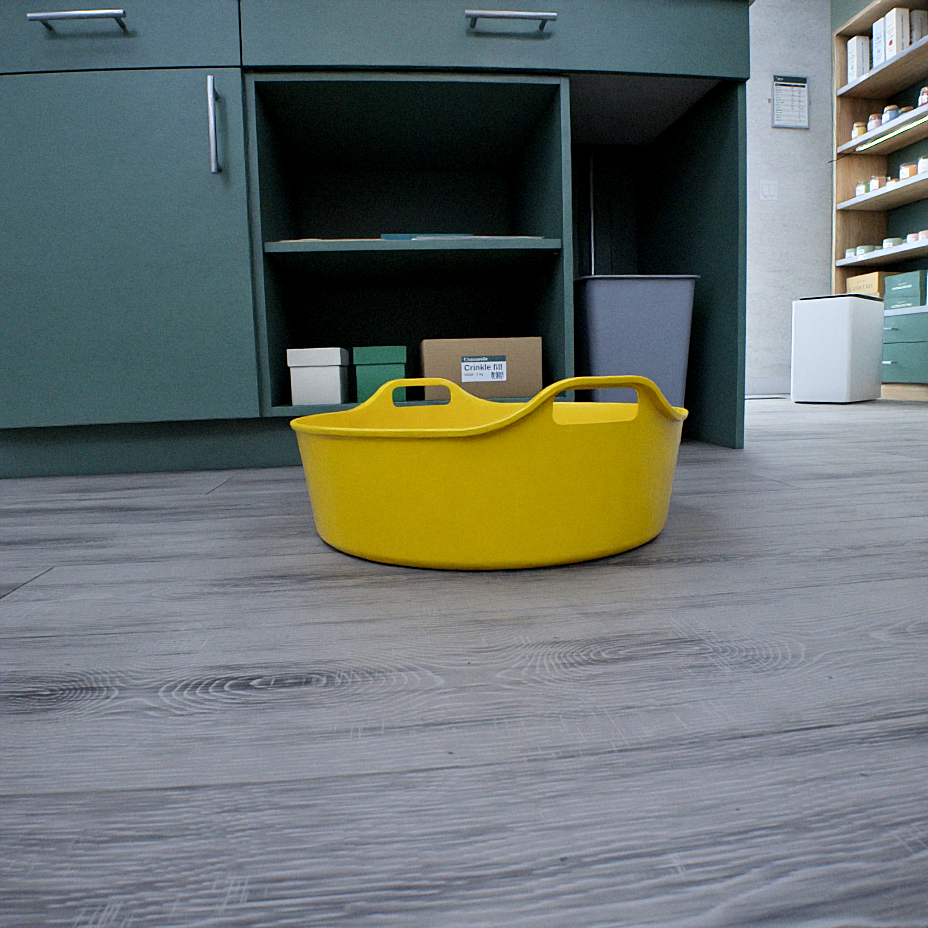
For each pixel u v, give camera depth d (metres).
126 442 1.269
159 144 1.147
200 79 1.140
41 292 1.156
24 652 0.420
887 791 0.256
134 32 1.116
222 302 1.195
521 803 0.262
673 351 1.403
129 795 0.270
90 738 0.315
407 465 0.557
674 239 1.606
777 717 0.318
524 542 0.563
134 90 1.129
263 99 1.251
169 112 1.141
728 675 0.366
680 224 1.567
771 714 0.322
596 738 0.308
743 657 0.388
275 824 0.252
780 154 3.819
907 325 2.956
